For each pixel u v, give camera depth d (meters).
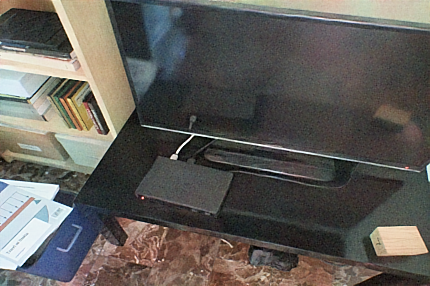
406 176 0.980
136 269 1.217
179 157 1.024
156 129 1.101
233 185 0.957
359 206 0.913
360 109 0.773
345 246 0.838
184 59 0.761
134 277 1.198
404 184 0.962
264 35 0.657
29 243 0.926
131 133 1.089
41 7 1.033
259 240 0.848
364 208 0.909
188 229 0.895
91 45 0.822
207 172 0.941
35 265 0.907
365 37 0.613
